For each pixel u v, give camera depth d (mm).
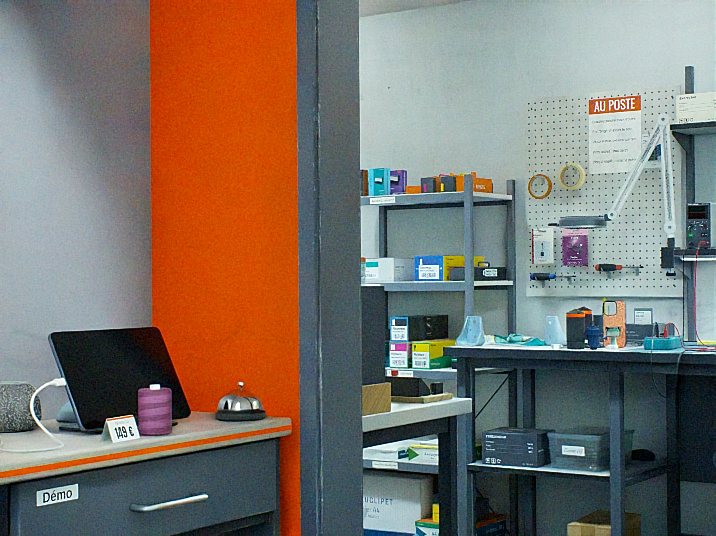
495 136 4989
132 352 2105
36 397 2042
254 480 2136
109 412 2001
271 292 2283
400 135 5230
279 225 2273
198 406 2377
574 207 4783
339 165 2274
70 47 2278
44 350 2221
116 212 2367
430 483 4894
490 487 5000
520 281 4929
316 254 2221
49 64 2237
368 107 5316
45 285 2224
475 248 5037
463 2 5068
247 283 2313
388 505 4911
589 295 4750
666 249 4315
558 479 4840
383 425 2458
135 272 2405
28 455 1752
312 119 2220
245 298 2316
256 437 2123
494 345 4469
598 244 4730
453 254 5092
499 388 4970
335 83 2267
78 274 2288
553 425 4852
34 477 1734
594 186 4739
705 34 4529
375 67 5297
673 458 4527
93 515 1837
